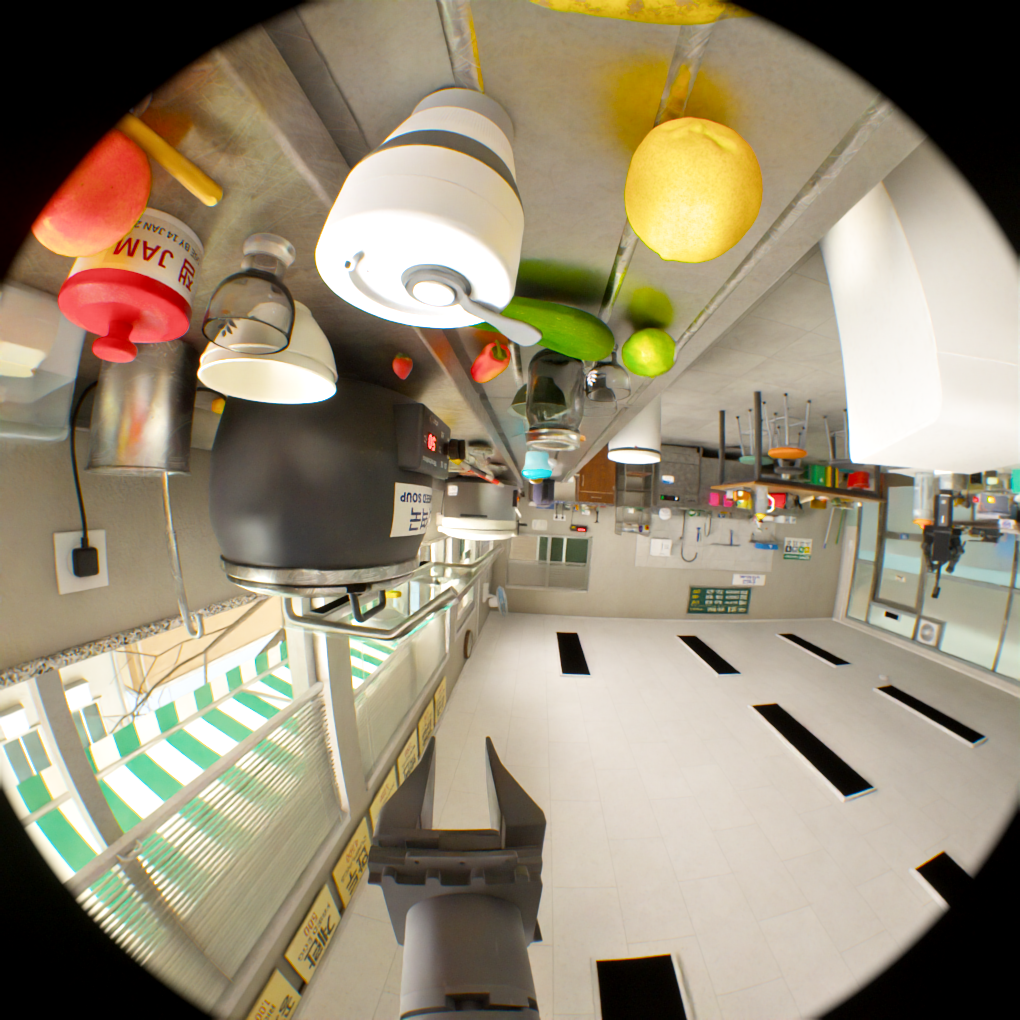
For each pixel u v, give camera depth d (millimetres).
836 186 110
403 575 506
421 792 157
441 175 92
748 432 3540
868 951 427
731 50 56
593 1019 534
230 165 89
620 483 5336
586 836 1475
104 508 345
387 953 764
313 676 1041
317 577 381
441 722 2517
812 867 990
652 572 5392
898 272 334
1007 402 223
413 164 89
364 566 421
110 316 108
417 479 468
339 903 877
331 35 55
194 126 59
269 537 352
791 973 509
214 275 173
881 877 747
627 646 4326
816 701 2596
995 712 1444
